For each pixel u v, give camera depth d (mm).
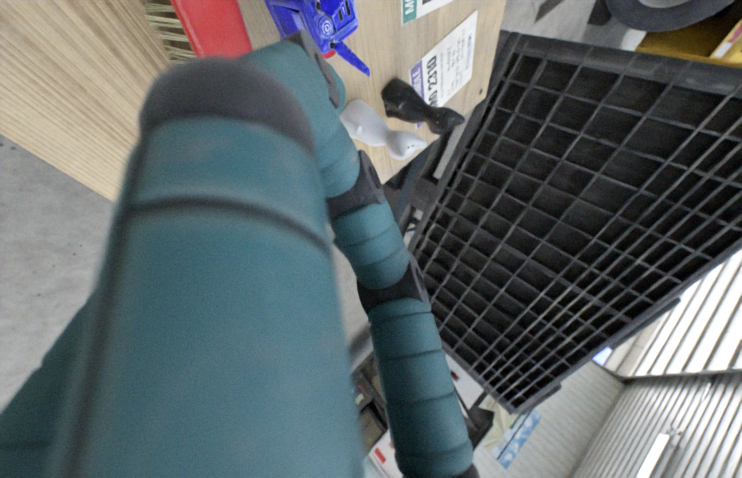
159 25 170
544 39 877
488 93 1024
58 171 765
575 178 925
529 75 959
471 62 438
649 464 5705
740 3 3174
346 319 3050
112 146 196
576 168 917
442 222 1322
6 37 142
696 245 757
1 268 801
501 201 1109
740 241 682
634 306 883
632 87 790
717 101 691
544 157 975
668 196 782
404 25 310
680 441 5745
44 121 167
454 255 1281
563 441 8268
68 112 172
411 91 327
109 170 203
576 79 873
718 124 697
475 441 2746
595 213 906
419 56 354
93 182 200
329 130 52
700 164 730
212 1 145
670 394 6848
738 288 7046
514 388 1187
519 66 967
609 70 788
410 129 433
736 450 4742
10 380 996
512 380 1221
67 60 160
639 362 8296
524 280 1082
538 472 8013
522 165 1030
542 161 982
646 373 7659
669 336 8012
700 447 5304
